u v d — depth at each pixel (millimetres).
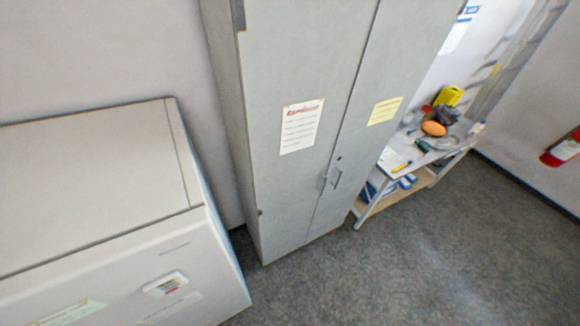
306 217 1365
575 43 1900
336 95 697
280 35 471
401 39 662
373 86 758
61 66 632
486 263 1885
